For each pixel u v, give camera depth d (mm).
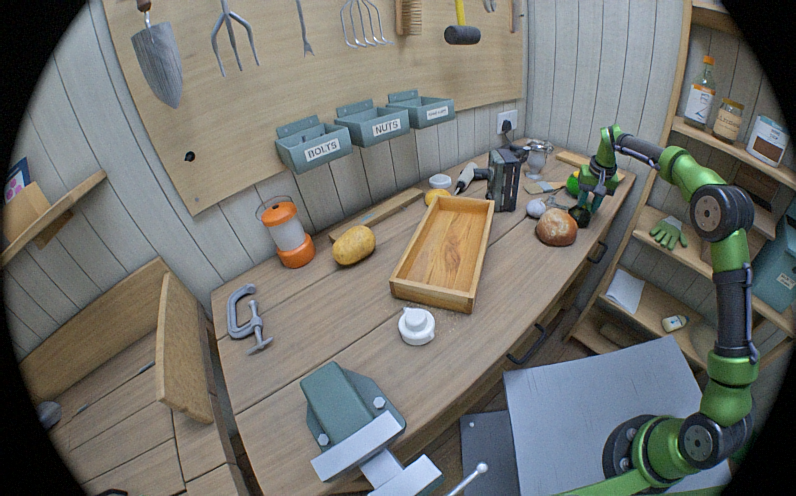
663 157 267
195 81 338
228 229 534
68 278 293
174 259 471
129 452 237
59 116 185
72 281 302
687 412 304
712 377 165
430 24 557
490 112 888
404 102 644
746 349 133
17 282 189
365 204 755
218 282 570
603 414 379
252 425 313
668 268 773
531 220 612
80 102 207
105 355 384
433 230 611
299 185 601
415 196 733
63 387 293
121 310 395
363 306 479
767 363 295
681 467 162
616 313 1093
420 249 565
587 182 520
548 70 830
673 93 381
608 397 401
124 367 383
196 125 381
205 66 335
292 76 450
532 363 1135
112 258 364
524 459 358
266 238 609
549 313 1108
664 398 351
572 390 437
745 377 122
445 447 908
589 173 507
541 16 702
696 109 382
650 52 484
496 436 897
